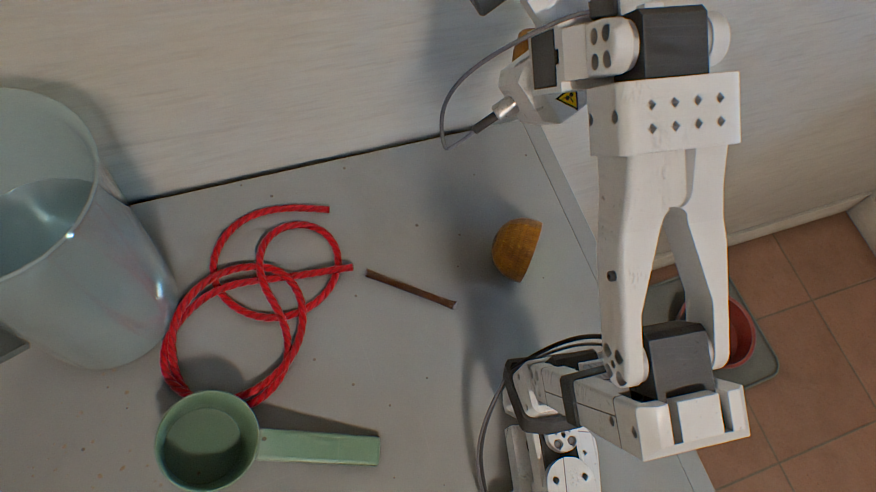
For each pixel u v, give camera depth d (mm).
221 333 492
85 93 419
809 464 1347
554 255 561
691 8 236
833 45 744
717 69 699
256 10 405
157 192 549
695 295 275
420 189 572
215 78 448
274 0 403
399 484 461
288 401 476
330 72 484
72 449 442
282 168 583
